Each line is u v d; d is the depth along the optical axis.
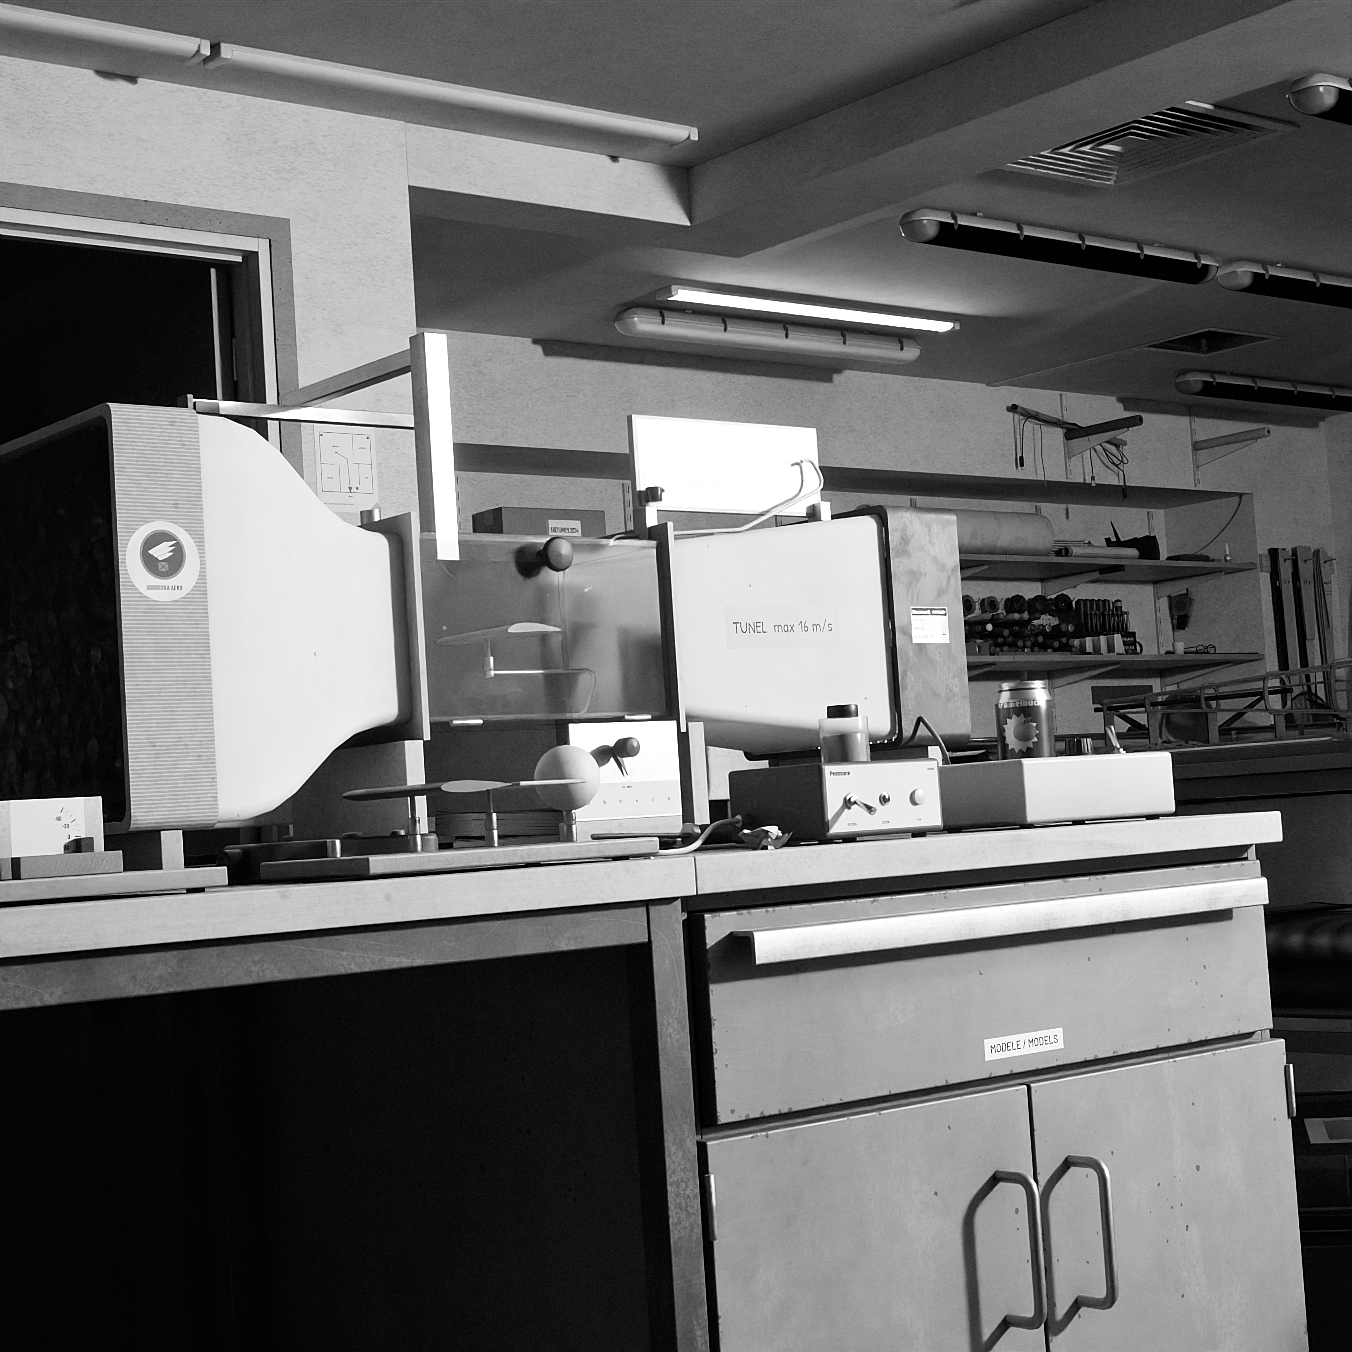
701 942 1.637
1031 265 6.815
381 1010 1.939
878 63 4.875
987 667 8.763
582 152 5.371
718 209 5.484
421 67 4.715
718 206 5.484
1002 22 4.668
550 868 1.531
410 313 5.031
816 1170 1.677
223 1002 2.081
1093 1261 1.853
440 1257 1.874
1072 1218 1.842
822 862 1.691
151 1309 2.272
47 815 1.489
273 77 4.718
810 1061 1.686
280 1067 2.071
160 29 4.400
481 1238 1.828
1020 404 8.816
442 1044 1.868
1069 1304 1.832
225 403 2.624
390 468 4.964
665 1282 1.584
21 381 6.347
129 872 1.437
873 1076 1.724
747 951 1.657
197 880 1.421
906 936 1.724
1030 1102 1.826
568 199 5.333
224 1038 2.078
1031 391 8.862
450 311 6.929
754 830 1.712
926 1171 1.746
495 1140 1.812
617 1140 1.691
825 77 4.946
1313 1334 2.427
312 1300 2.032
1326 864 3.728
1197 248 6.733
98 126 4.602
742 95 5.033
